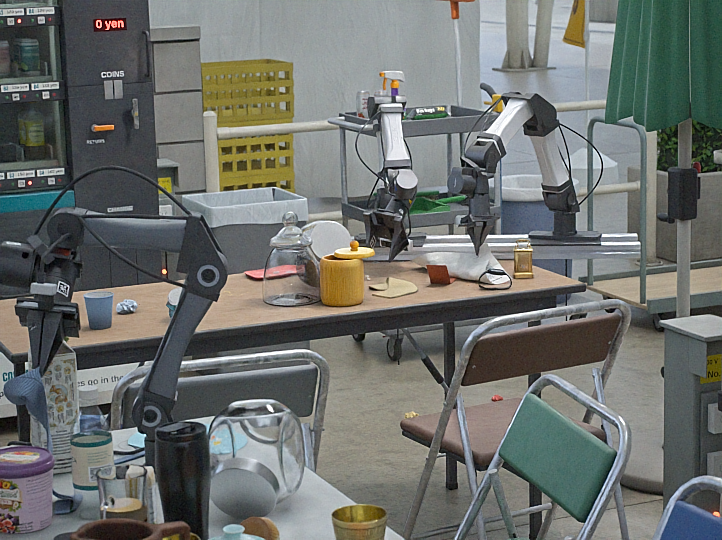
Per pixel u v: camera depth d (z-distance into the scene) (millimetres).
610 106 4912
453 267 4545
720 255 8242
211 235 2940
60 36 5550
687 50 4713
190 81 6734
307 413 3653
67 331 2865
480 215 4474
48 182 5582
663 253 8260
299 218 6183
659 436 5216
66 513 2793
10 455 2738
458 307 4302
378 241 4839
